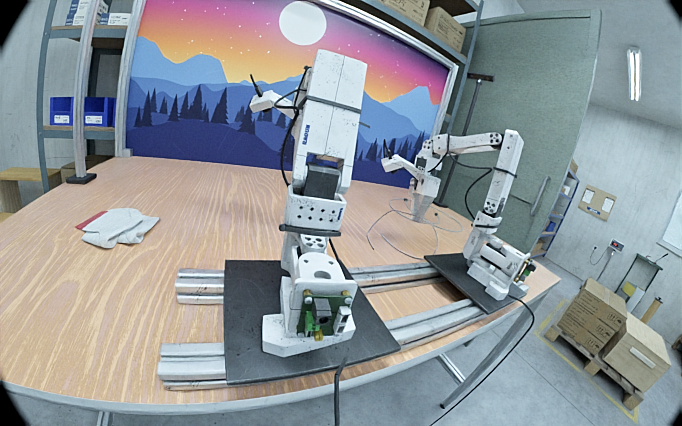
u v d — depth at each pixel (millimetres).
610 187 2467
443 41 987
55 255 173
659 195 1738
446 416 796
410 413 802
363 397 851
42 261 153
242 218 439
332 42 733
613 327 967
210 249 320
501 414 798
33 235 172
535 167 966
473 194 1306
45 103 559
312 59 738
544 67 857
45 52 307
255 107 334
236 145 769
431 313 270
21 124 502
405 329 237
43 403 265
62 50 504
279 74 719
